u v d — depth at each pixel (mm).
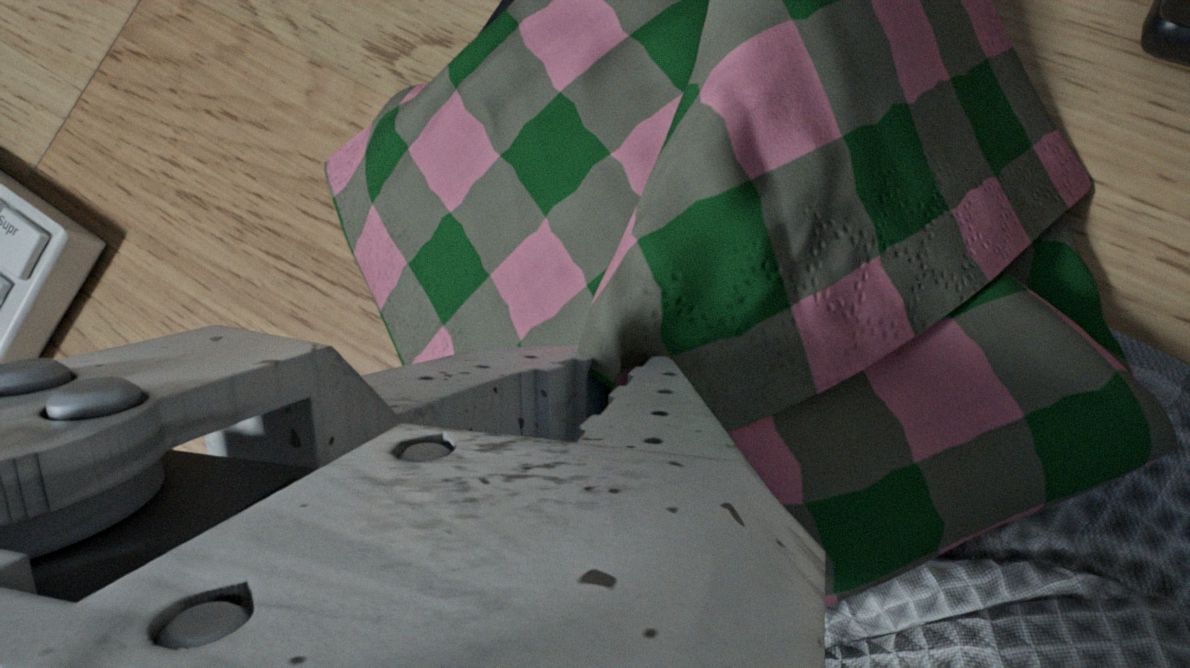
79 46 283
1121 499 155
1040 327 136
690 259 113
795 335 121
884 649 149
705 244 114
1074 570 146
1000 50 169
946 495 131
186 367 61
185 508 53
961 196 143
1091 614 135
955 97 151
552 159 178
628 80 173
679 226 114
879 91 133
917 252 134
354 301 224
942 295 135
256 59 256
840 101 127
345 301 225
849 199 127
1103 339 158
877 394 131
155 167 259
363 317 222
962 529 135
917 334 131
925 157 139
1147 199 168
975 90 158
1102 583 141
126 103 270
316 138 241
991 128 158
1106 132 174
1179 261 164
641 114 170
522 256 182
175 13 272
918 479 130
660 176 120
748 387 120
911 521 131
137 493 52
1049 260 161
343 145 234
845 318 125
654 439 75
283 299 232
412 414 79
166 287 247
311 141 241
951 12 160
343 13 249
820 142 124
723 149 117
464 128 187
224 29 263
